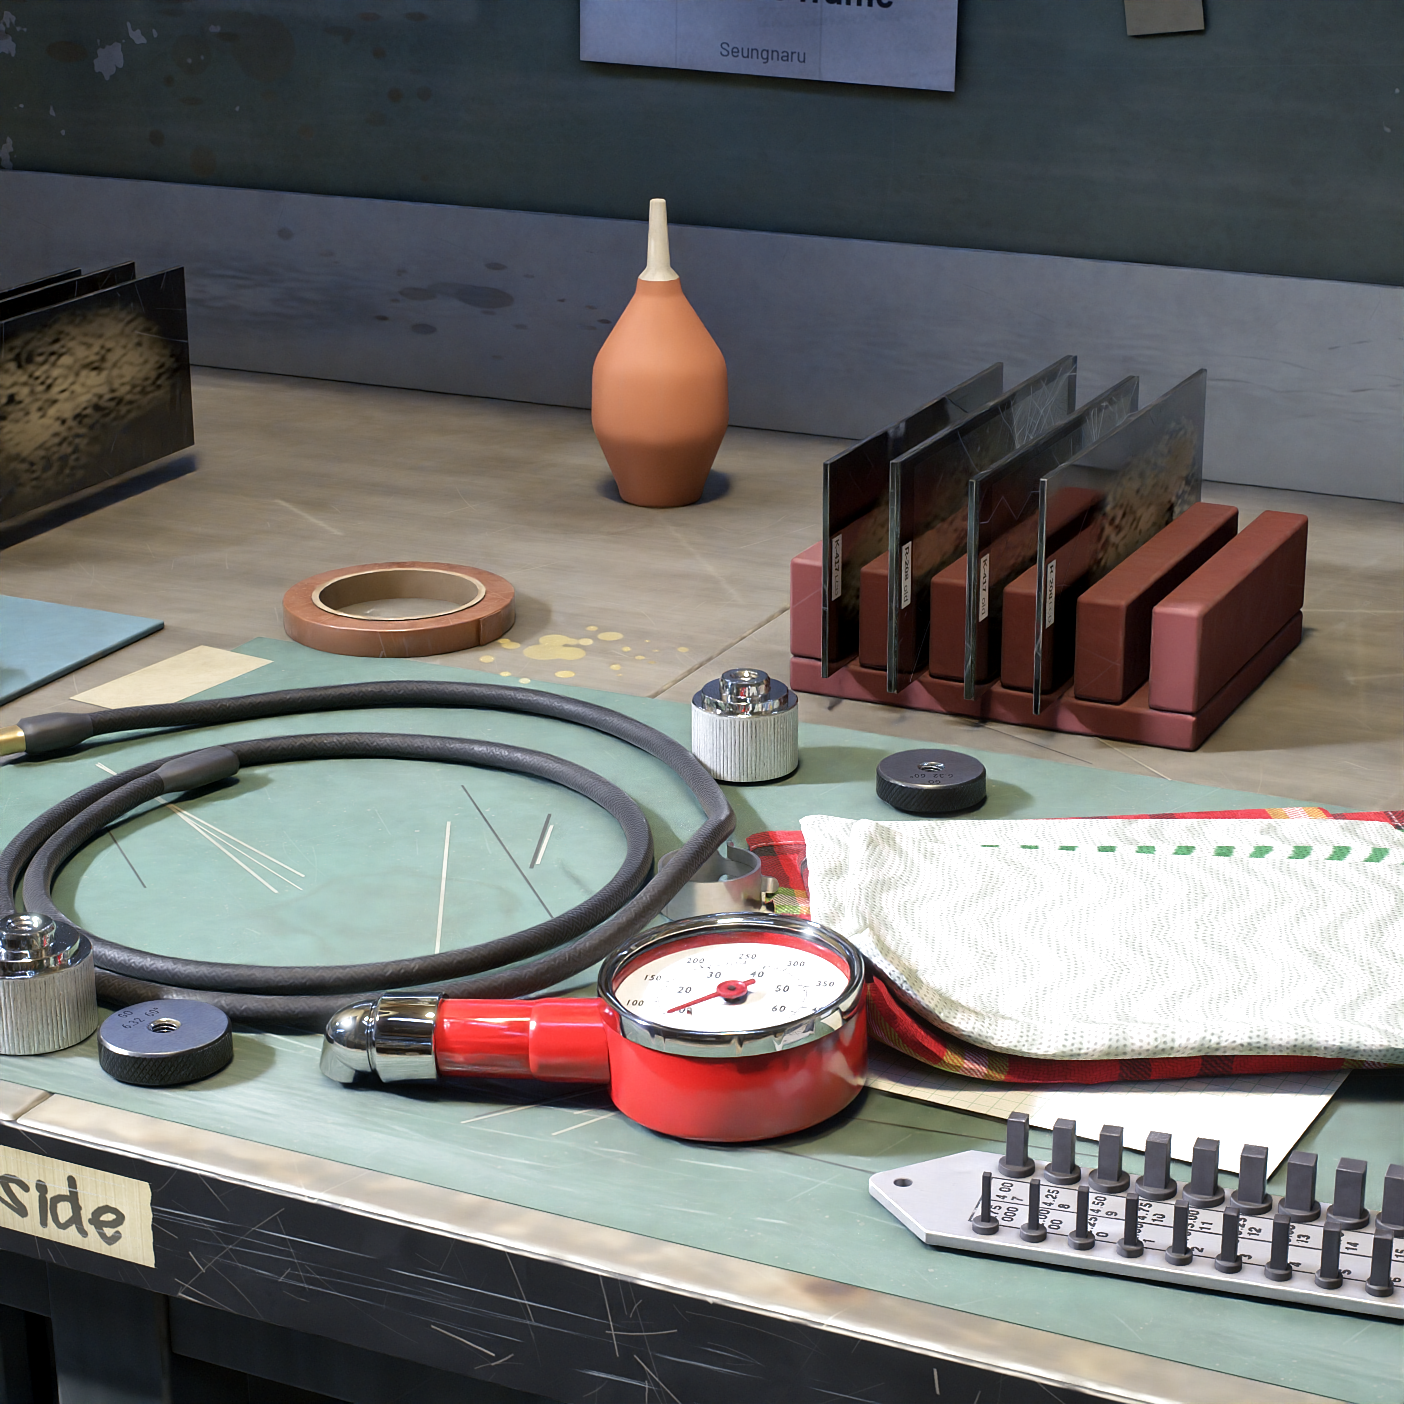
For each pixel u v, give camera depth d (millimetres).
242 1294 694
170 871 851
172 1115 711
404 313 1374
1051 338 1240
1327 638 1039
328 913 823
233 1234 689
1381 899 800
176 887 840
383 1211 669
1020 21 1212
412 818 888
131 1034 730
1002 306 1245
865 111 1253
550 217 1326
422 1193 676
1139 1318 623
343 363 1397
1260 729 954
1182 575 980
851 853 818
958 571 961
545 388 1353
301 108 1373
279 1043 747
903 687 956
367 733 934
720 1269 644
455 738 928
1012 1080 716
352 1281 677
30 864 839
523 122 1325
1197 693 928
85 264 1445
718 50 1268
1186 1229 632
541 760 910
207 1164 690
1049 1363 608
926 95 1239
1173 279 1209
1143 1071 718
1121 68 1199
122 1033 731
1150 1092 715
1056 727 952
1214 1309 626
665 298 1176
